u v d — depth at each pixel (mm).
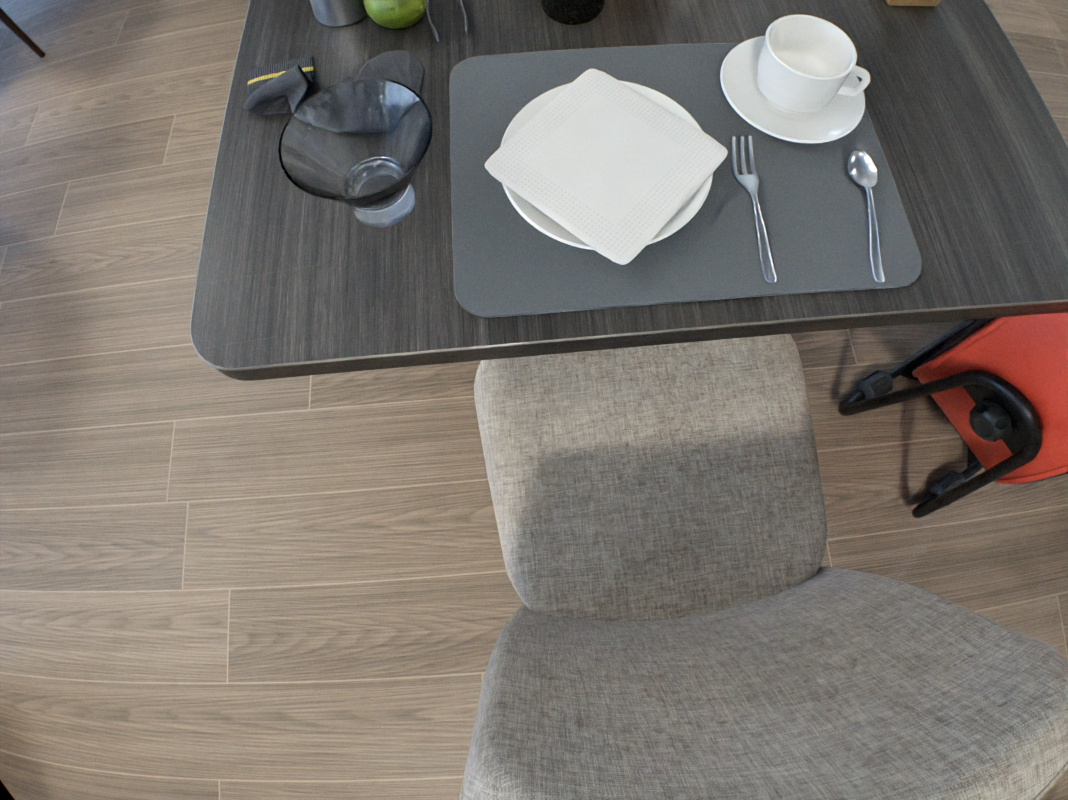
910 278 491
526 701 434
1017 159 541
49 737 1020
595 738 393
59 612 1106
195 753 1024
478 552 1148
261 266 505
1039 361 707
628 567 688
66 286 1358
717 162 506
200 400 1256
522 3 609
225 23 1650
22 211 1442
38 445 1224
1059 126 1504
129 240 1397
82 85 1592
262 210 525
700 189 500
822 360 1272
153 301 1338
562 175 503
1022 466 796
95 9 1718
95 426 1238
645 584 683
